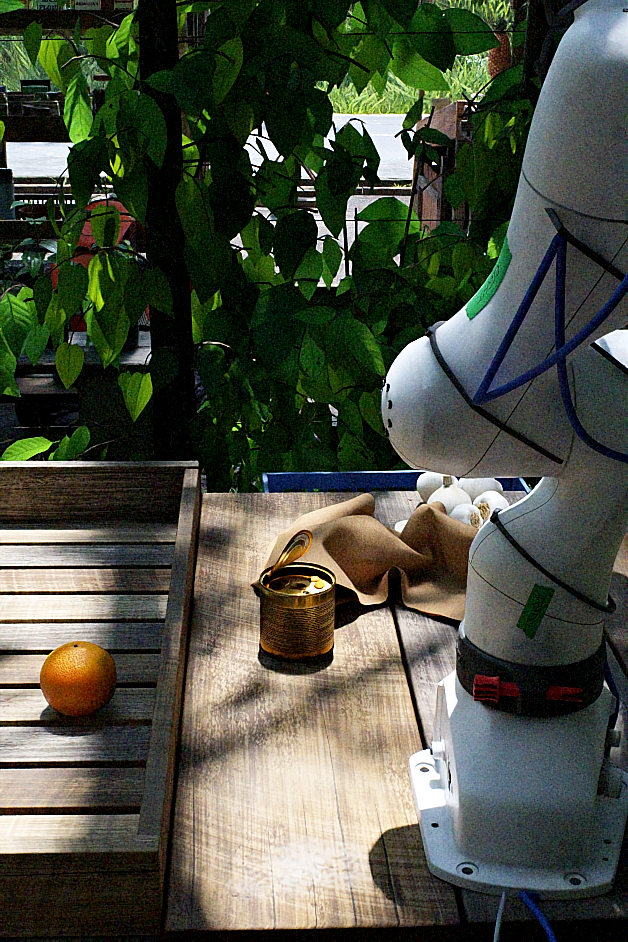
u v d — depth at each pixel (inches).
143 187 99.71
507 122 99.48
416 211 267.00
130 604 55.74
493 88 112.78
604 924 35.67
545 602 37.20
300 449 103.10
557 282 31.33
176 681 44.01
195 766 42.46
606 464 35.93
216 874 37.27
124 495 63.71
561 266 31.09
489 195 105.62
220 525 61.48
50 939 35.93
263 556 58.22
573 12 31.24
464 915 35.98
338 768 42.48
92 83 598.31
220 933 35.14
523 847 36.74
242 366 100.47
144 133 94.63
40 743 45.39
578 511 36.76
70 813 42.02
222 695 46.76
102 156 93.64
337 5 97.47
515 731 37.75
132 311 98.12
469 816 37.12
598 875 36.82
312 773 42.18
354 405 103.26
